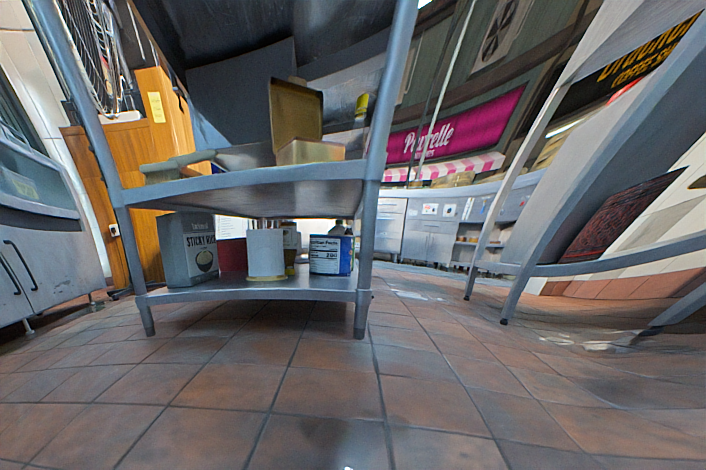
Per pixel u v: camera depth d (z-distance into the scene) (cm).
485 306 135.2
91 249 149.9
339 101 101.1
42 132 187.1
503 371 65.7
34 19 138.0
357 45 81.6
